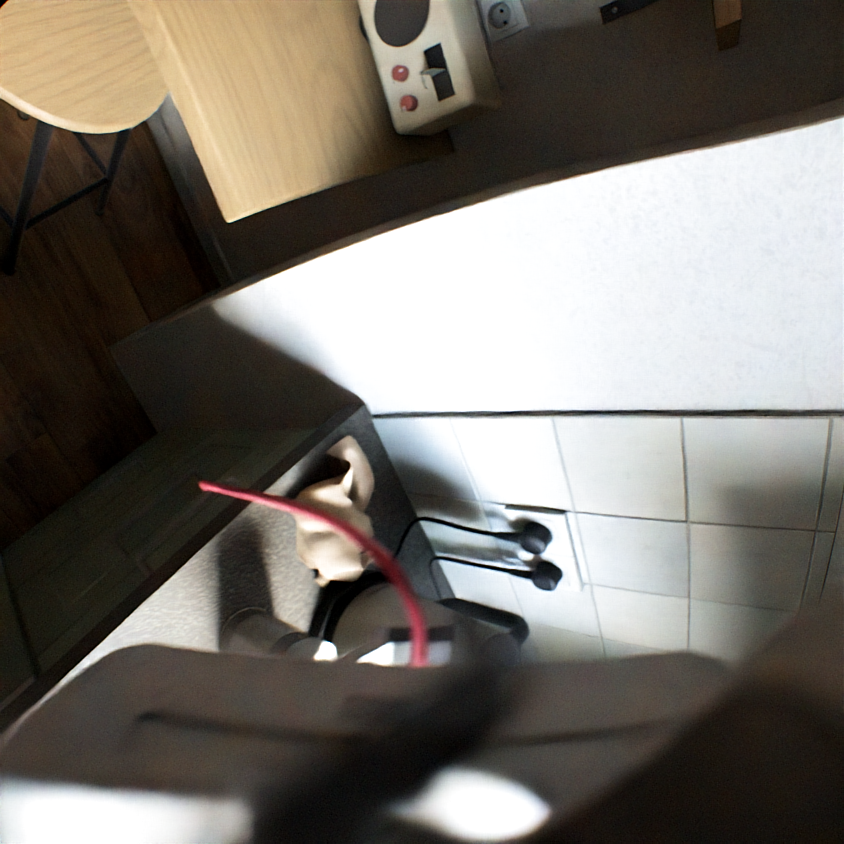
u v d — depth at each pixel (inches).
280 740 3.90
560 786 3.25
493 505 23.75
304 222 41.65
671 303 13.81
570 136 25.99
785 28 17.38
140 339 37.15
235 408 33.76
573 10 21.34
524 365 18.33
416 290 19.00
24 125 34.99
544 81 24.63
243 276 51.07
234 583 18.74
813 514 14.34
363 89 23.20
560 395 18.22
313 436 23.48
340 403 26.23
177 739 3.68
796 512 14.71
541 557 23.50
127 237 44.05
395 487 26.70
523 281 16.27
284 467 21.50
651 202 12.37
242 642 17.05
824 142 9.09
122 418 45.13
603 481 19.07
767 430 13.87
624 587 22.02
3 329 35.16
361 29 22.56
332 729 4.02
